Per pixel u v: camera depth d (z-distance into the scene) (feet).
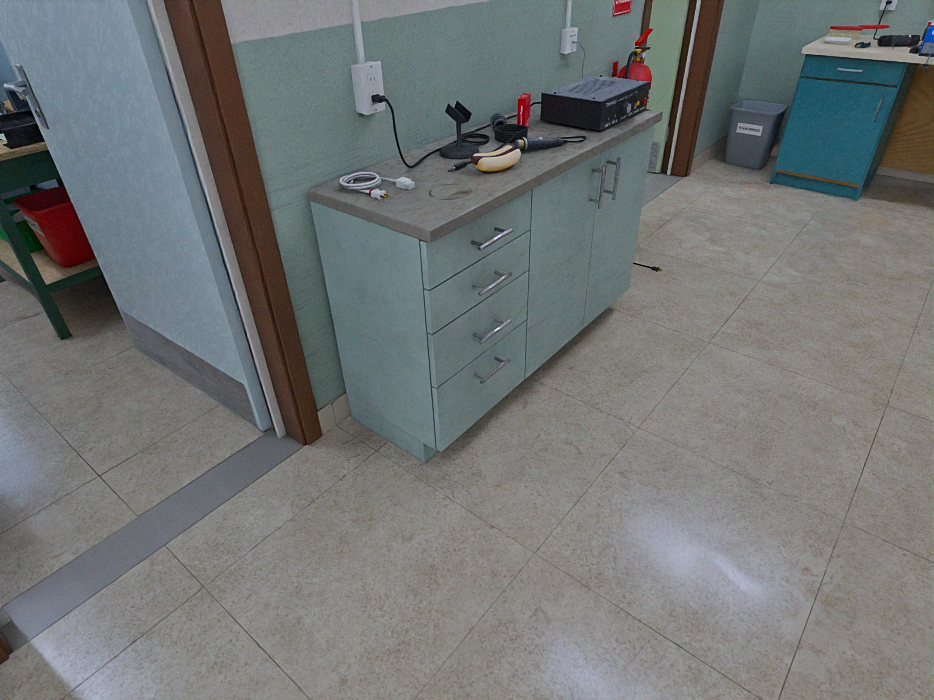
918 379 6.787
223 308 5.432
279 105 4.594
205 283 5.409
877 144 10.399
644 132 6.637
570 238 6.152
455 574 4.921
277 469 5.937
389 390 5.705
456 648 4.422
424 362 5.095
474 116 6.433
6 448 6.293
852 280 8.644
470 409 5.791
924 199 10.969
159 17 4.000
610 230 6.869
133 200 5.501
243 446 6.216
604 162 6.137
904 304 8.080
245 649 4.458
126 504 5.632
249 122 4.453
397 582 4.877
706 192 11.549
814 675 4.189
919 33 10.692
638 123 6.302
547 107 6.292
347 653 4.411
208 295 5.496
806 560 4.934
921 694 4.068
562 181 5.602
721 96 12.276
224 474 5.903
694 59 11.078
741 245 9.659
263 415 6.272
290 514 5.475
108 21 4.263
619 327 7.824
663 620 4.548
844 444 5.994
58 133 5.829
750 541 5.099
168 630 4.597
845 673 4.194
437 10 5.493
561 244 6.043
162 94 4.378
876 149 10.494
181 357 6.775
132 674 4.331
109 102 4.855
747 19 11.856
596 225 6.528
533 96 7.146
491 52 6.278
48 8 4.721
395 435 6.057
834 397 6.577
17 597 4.864
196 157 4.547
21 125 6.772
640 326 7.829
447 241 4.558
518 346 6.108
